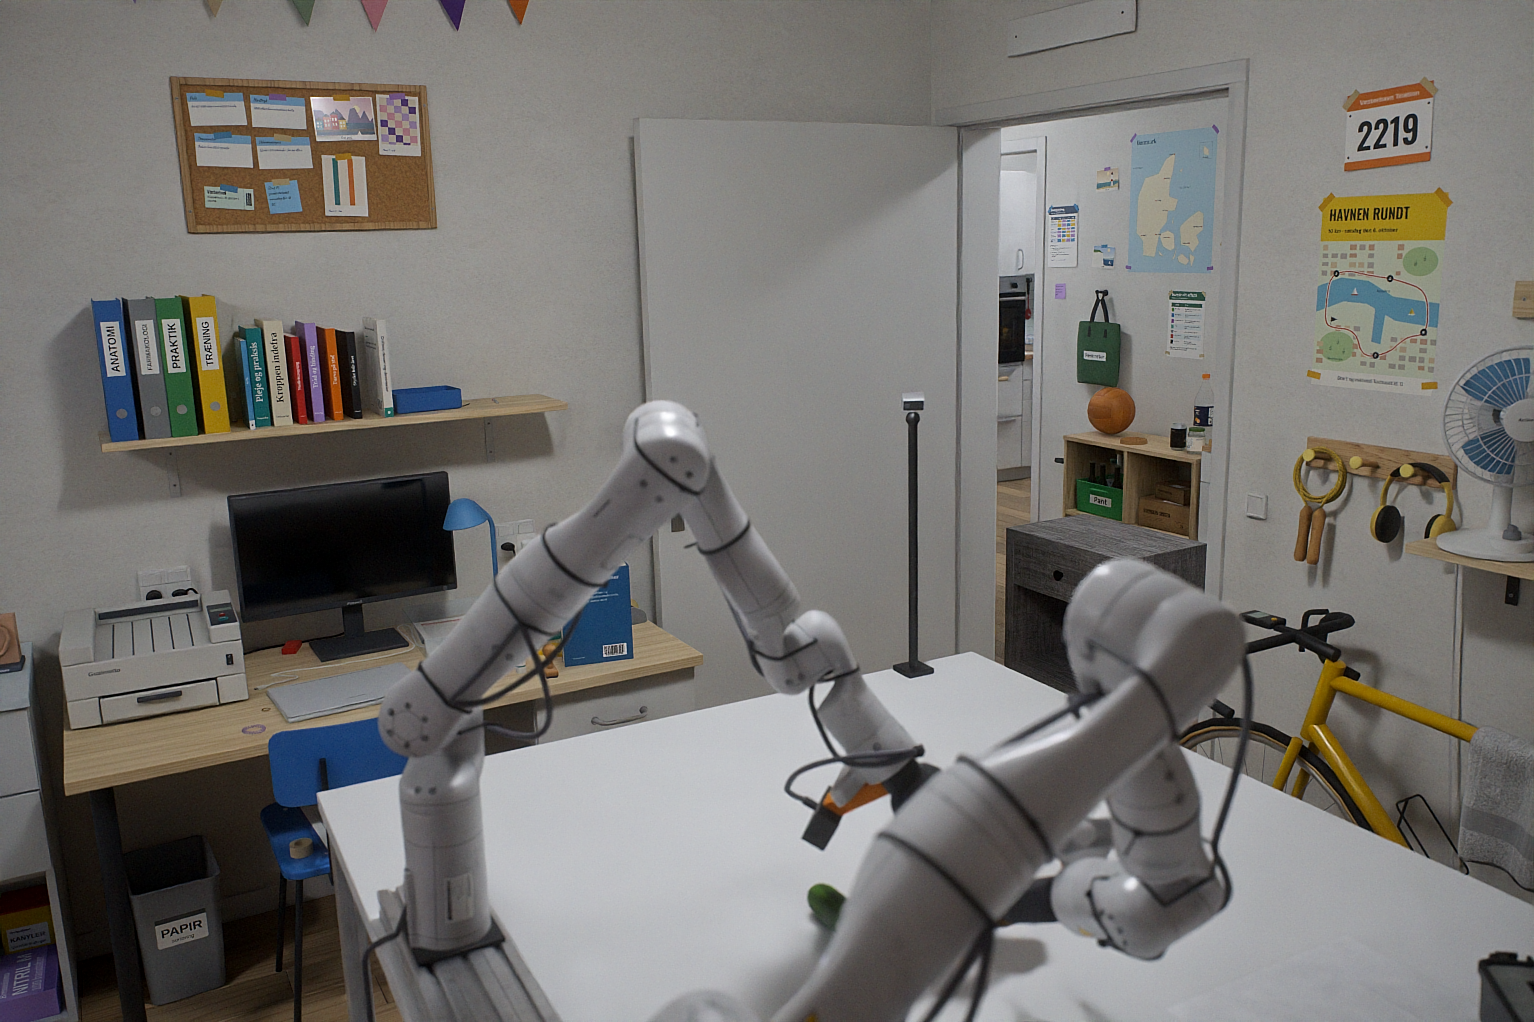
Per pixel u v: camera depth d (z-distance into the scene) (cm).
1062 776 80.6
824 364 378.0
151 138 294.8
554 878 171.4
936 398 402.8
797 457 378.5
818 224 368.7
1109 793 83.5
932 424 403.7
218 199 303.0
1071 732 81.7
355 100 314.5
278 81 304.6
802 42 374.0
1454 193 254.6
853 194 373.3
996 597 611.8
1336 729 295.5
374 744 263.7
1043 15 347.7
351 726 260.9
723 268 354.6
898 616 409.6
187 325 293.0
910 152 381.5
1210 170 541.0
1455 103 252.1
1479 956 147.7
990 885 78.7
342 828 187.7
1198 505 529.7
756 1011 140.8
